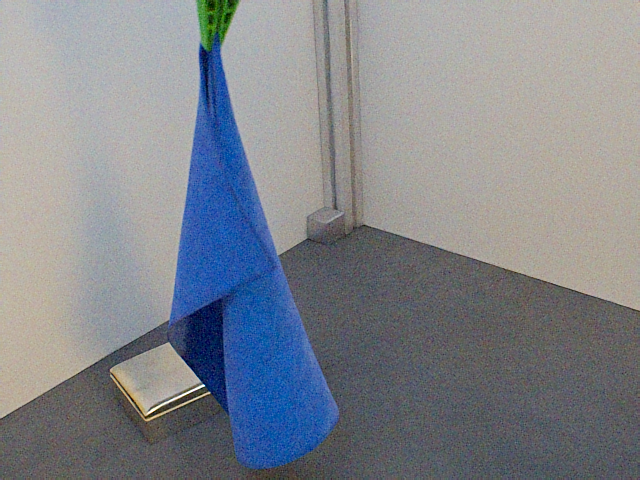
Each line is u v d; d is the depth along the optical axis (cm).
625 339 84.5
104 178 80.5
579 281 92.8
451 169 98.6
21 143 72.3
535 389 78.0
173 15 81.8
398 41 96.3
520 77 87.5
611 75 80.8
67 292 80.7
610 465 68.3
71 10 72.7
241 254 53.2
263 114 96.1
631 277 88.2
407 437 72.8
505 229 96.8
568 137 86.6
